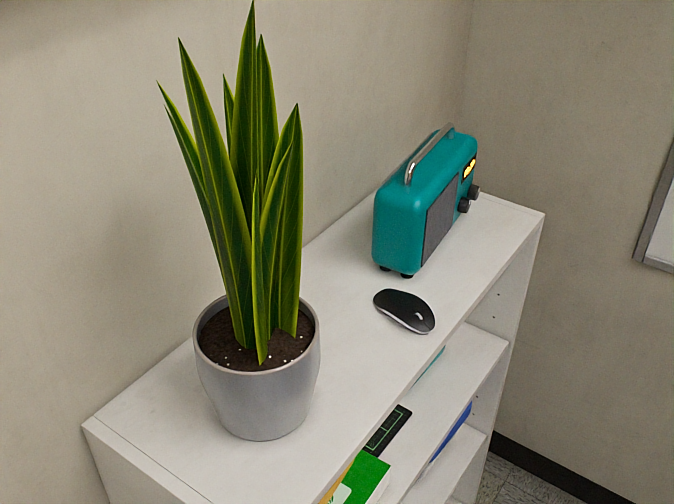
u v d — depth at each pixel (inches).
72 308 28.92
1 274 25.28
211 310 30.90
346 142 43.63
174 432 31.35
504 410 74.21
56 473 31.84
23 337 27.25
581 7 47.72
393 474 43.94
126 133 27.91
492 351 53.21
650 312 56.96
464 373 51.27
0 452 28.43
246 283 26.52
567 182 55.43
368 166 47.49
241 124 24.37
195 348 28.58
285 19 33.89
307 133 39.39
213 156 22.24
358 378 34.20
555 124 53.45
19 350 27.32
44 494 31.67
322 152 41.58
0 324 26.07
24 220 25.28
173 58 28.58
